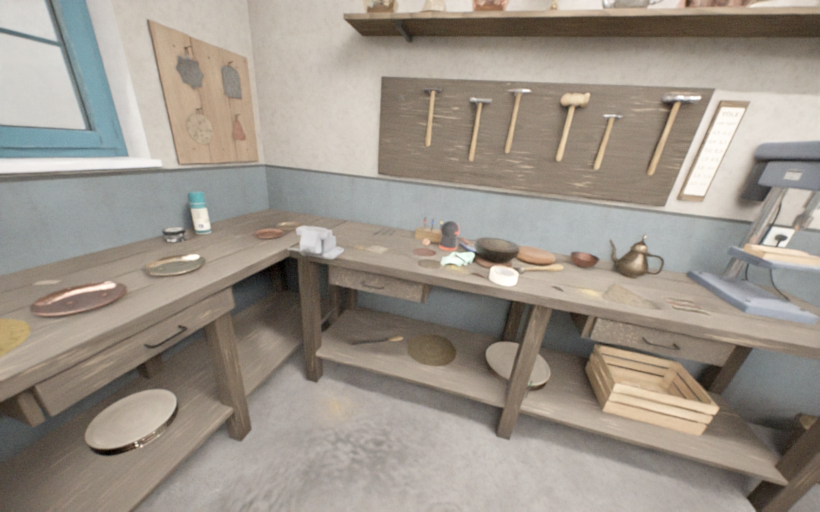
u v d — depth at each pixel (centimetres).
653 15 103.3
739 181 129.9
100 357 72.4
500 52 136.6
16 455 99.9
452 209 169.1
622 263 134.4
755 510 123.2
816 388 151.2
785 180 110.0
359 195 181.7
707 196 134.9
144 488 94.0
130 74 115.2
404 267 124.8
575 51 129.2
